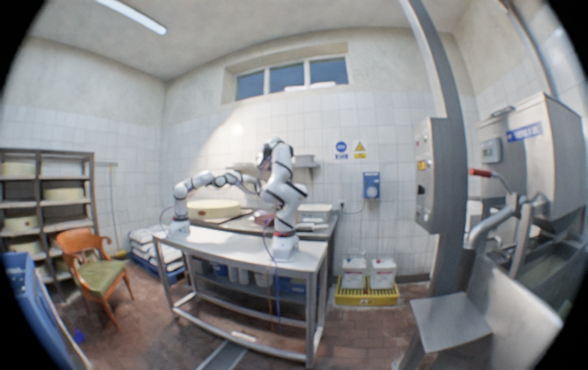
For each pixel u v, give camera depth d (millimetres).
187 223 1290
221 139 2454
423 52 664
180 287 1737
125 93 2062
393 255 1832
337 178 2021
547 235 230
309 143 2107
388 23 1726
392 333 1052
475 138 1526
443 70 587
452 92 582
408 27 1702
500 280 306
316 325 1169
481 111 1429
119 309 978
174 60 2313
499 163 504
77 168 1368
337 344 1052
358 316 1371
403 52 1757
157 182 2869
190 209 1724
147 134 2626
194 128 2616
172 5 1210
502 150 476
